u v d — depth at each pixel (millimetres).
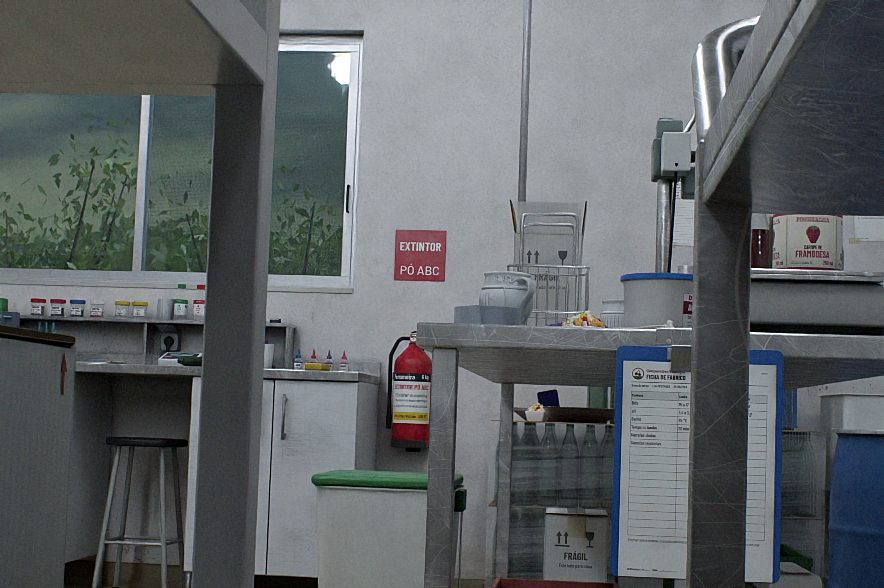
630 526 2027
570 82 6065
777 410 2023
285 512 5409
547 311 3187
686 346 2020
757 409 2024
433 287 6045
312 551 5387
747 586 2826
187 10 684
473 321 2349
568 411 5171
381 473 3934
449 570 2097
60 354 726
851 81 430
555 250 3459
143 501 6083
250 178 835
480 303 2633
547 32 6092
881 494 4143
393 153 6110
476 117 6090
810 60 408
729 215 683
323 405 5430
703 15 6036
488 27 6118
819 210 686
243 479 820
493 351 2179
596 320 2654
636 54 6049
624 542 2026
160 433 6101
